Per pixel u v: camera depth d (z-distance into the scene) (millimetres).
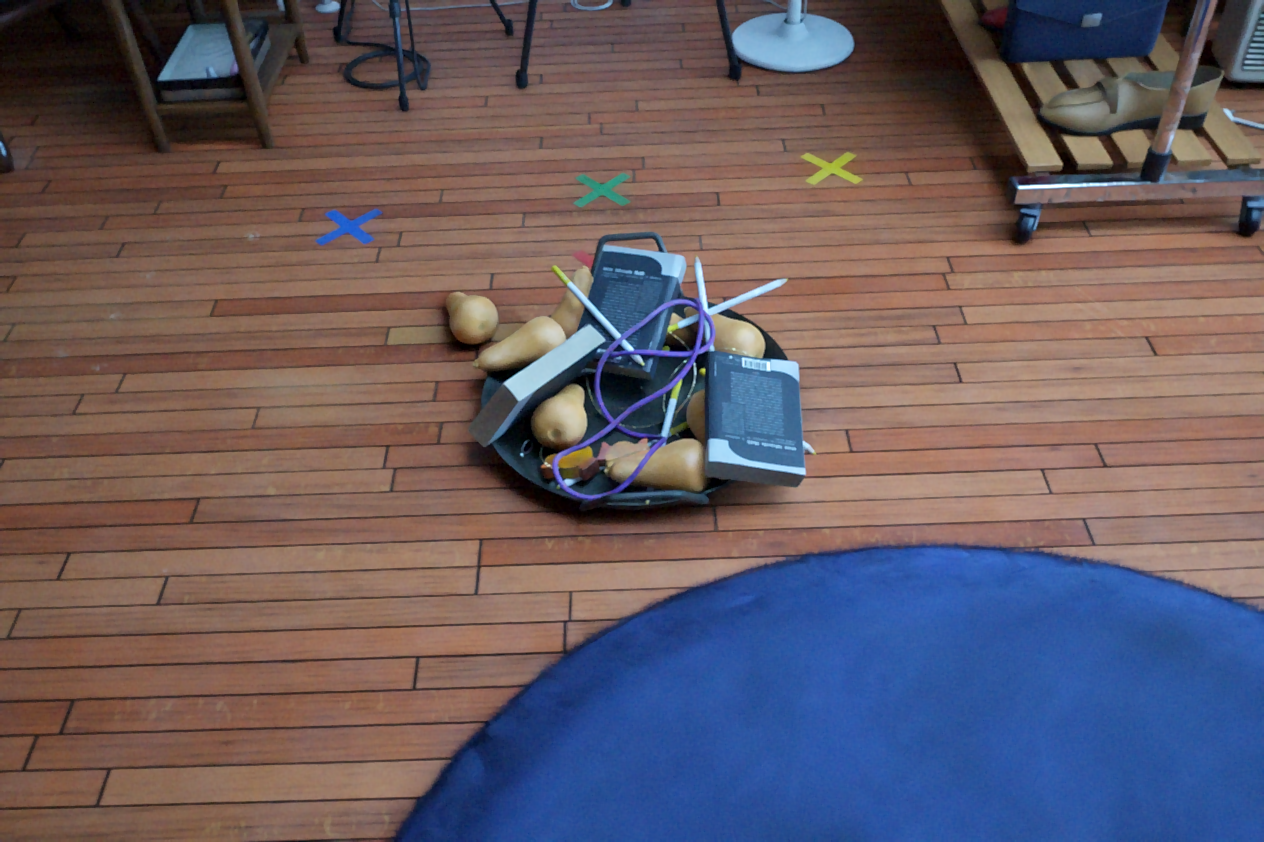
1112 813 1006
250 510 1342
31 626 1227
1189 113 1697
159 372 1537
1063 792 1022
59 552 1304
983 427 1402
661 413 1430
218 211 1828
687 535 1290
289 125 2028
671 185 1836
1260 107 1959
